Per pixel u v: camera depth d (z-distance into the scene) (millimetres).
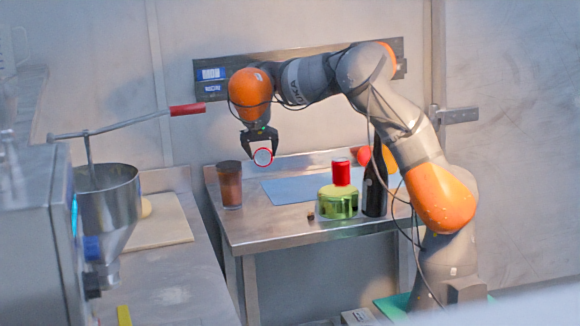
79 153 2768
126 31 2684
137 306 2094
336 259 3144
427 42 2960
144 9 2677
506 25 2920
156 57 2732
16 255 996
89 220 1904
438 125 2995
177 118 2816
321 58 2223
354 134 3003
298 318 3182
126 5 2659
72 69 2677
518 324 225
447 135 2996
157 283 2213
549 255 3278
